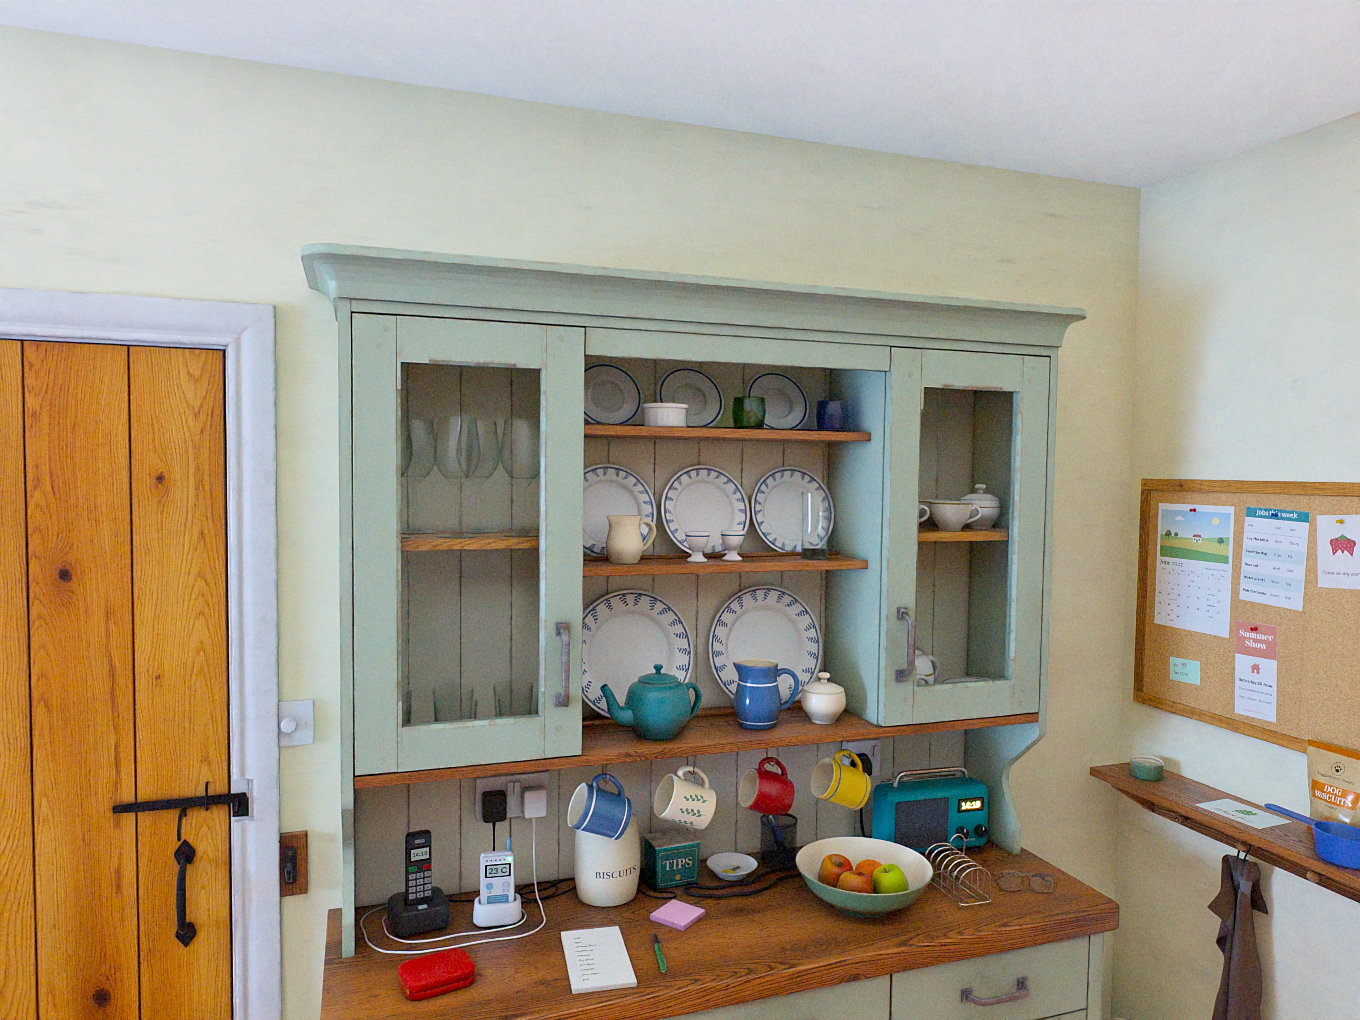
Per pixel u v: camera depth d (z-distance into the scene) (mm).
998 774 2138
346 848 1654
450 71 1716
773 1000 1620
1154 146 2063
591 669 1904
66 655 1631
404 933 1684
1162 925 2316
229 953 1744
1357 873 1711
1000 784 2132
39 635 1616
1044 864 2040
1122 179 2297
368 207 1758
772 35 1557
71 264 1603
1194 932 2227
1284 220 2002
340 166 1738
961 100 1820
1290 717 1978
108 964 1678
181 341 1654
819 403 2078
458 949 1594
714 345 1720
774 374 2034
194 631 1696
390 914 1719
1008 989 1790
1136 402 2385
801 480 2058
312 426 1745
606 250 1915
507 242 1847
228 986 1746
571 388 1631
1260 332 2057
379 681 1548
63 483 1616
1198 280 2208
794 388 2040
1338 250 1892
